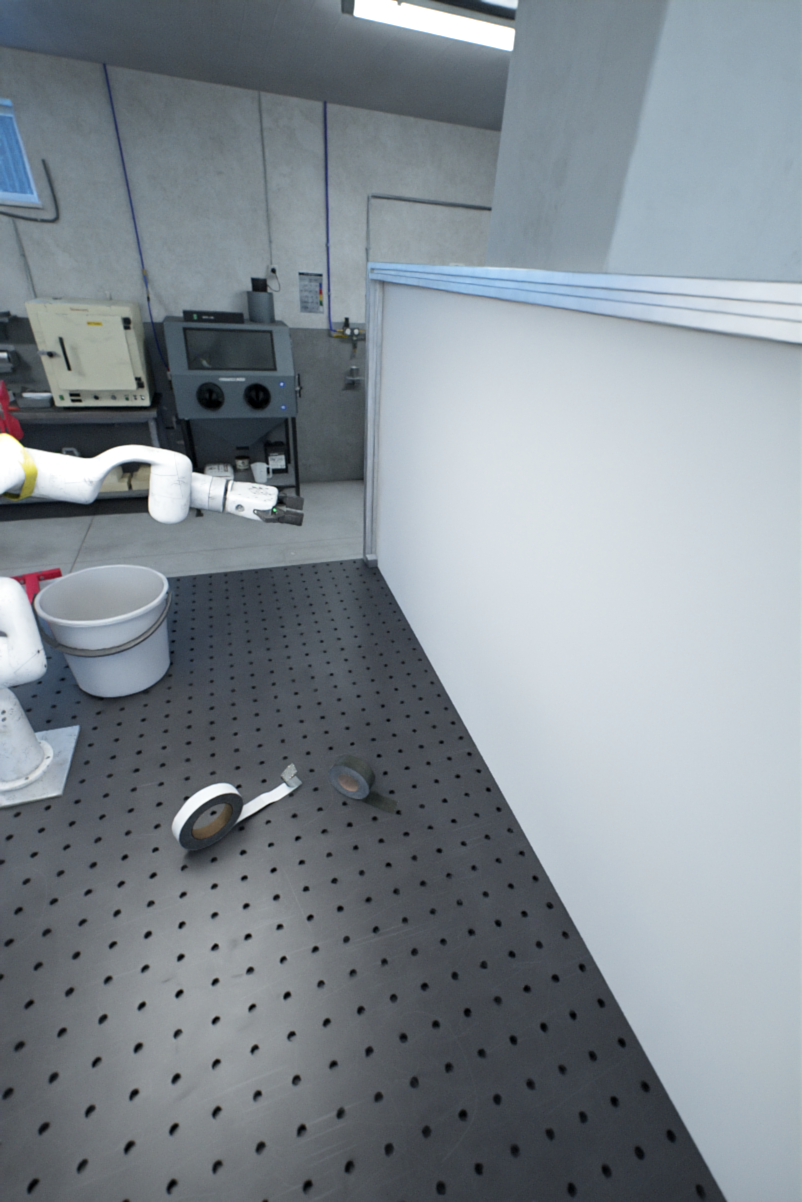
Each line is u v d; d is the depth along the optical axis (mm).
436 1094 695
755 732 513
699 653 566
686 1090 674
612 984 803
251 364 4291
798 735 472
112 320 3354
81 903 868
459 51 2612
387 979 802
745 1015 569
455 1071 716
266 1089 688
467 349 1003
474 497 1055
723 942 585
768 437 464
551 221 808
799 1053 512
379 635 1548
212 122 3485
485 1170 639
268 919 864
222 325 3723
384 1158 642
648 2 593
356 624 1589
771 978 532
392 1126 666
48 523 3979
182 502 1025
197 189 3643
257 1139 649
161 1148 638
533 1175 638
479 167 4099
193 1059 709
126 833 982
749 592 501
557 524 790
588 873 828
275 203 3820
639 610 645
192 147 3520
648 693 649
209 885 905
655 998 710
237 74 3185
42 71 3136
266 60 2924
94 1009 749
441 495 1224
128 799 1036
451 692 1326
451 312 1050
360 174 3885
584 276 609
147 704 1259
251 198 3762
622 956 770
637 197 669
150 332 4007
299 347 4392
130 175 3499
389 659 1457
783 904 508
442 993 792
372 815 1040
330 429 4853
